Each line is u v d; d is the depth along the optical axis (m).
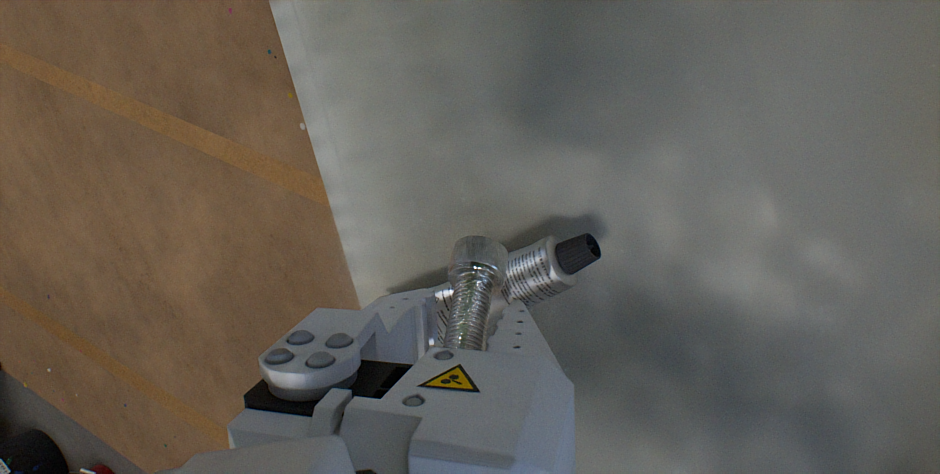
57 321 2.130
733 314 0.262
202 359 1.829
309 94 0.334
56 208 1.992
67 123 1.874
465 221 0.309
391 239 0.331
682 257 0.265
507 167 0.293
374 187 0.329
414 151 0.313
